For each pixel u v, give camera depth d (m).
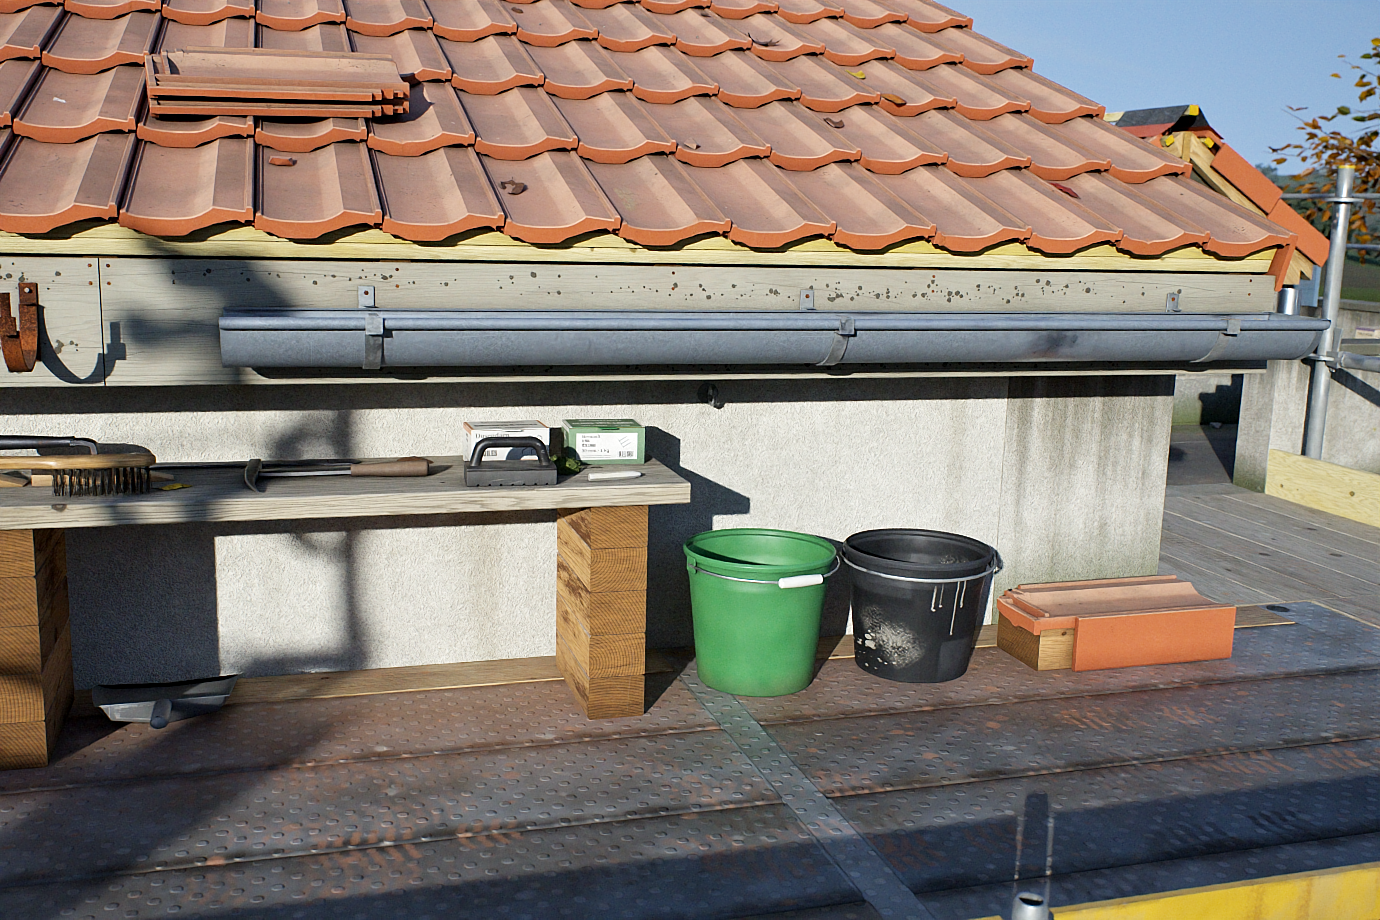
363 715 2.318
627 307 2.297
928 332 2.293
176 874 1.758
